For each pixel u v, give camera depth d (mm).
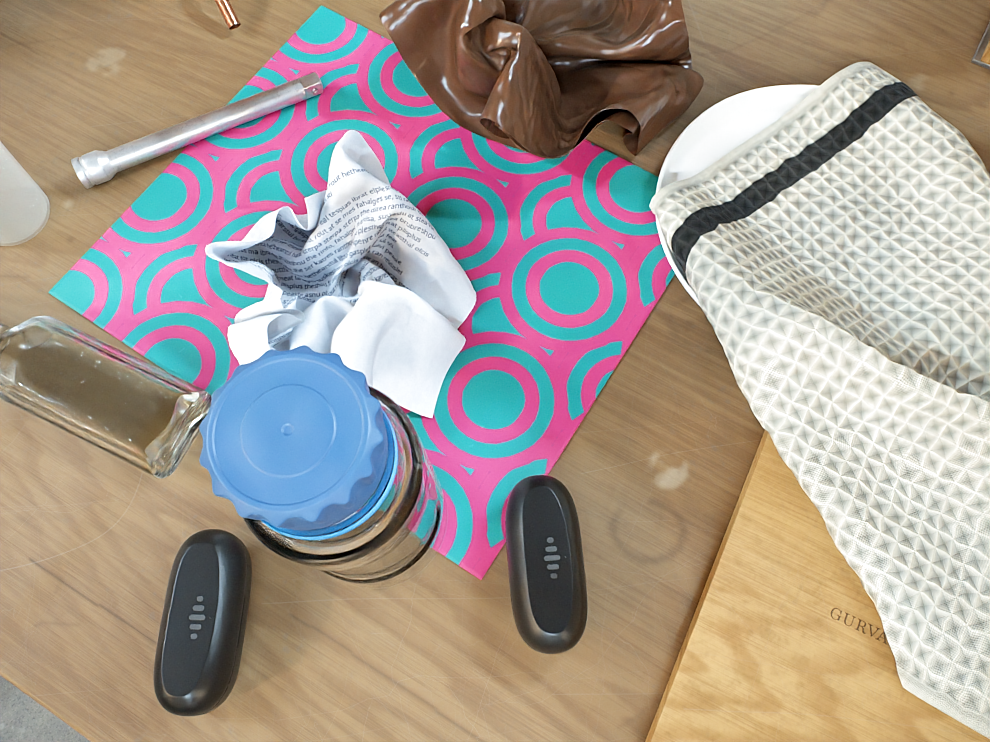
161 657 345
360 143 435
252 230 434
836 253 443
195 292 448
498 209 467
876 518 372
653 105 440
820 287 431
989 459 380
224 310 443
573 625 351
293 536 262
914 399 378
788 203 456
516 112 426
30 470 411
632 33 476
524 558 359
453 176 475
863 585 368
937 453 385
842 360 380
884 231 448
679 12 450
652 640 378
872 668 361
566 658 375
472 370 429
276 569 392
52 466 412
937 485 384
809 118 475
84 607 386
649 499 403
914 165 459
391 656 376
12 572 392
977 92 497
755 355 393
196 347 435
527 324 439
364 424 236
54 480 409
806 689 358
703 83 502
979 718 350
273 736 364
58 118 496
